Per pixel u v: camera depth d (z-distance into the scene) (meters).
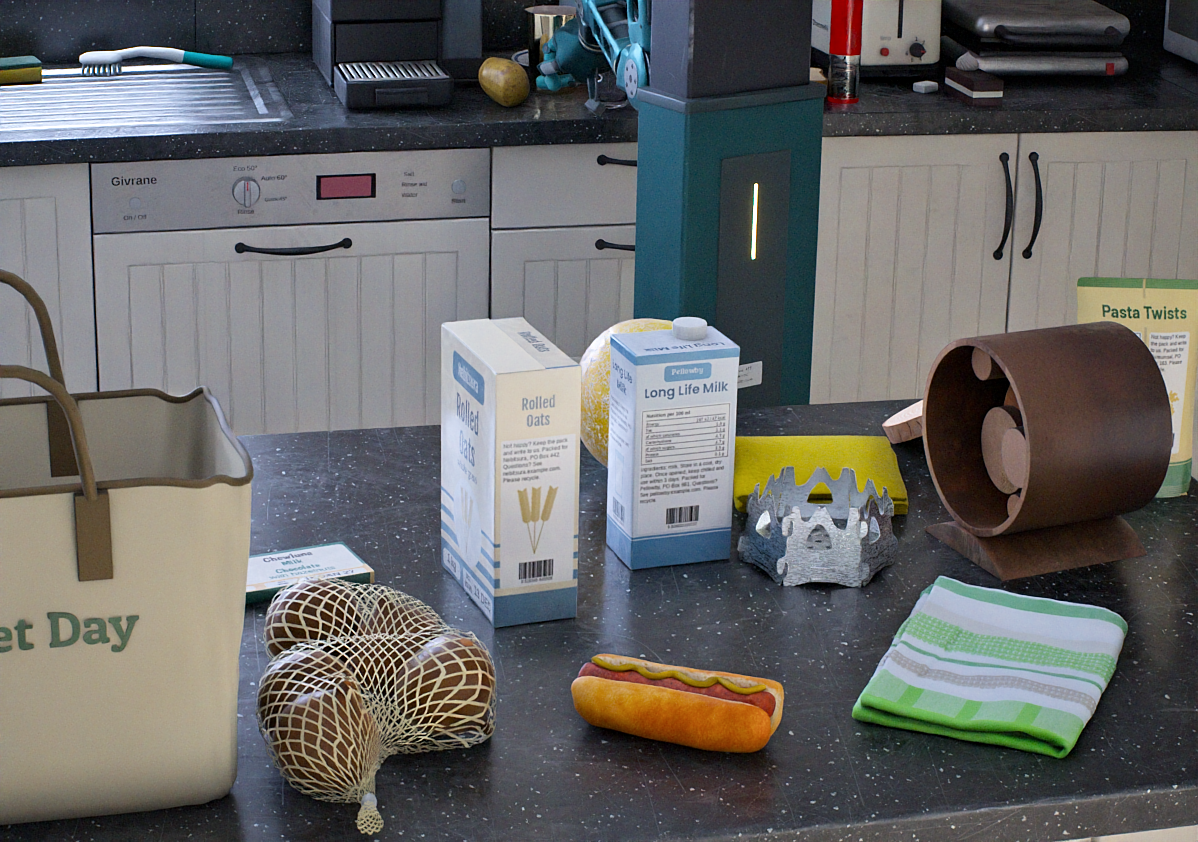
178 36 4.171
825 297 3.948
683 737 1.759
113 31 4.144
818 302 3.949
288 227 3.724
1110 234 4.021
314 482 2.269
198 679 1.635
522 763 1.750
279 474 2.287
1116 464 2.059
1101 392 2.051
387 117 3.738
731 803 1.698
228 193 3.685
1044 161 3.953
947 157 3.915
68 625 1.589
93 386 3.737
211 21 4.175
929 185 3.926
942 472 2.164
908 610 2.017
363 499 2.231
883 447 2.309
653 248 3.289
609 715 1.776
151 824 1.650
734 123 3.227
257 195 3.678
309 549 2.088
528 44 3.903
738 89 3.234
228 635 1.639
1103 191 3.994
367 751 1.682
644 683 1.783
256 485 2.259
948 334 4.017
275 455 2.335
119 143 3.604
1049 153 3.951
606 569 2.088
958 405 2.174
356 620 1.855
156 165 3.647
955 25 4.200
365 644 1.820
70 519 1.569
